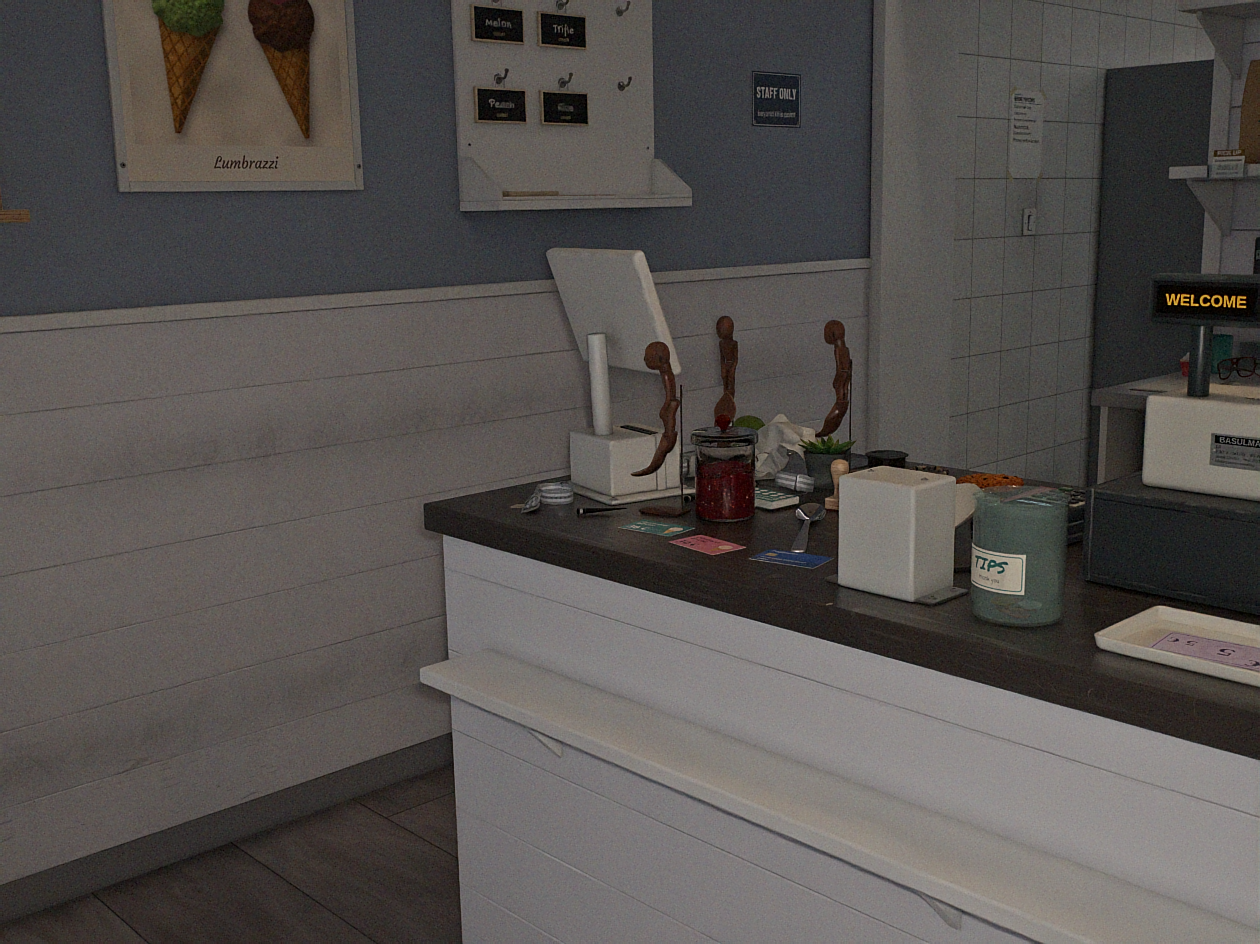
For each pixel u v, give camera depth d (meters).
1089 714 1.235
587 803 1.804
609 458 1.920
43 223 2.486
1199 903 1.183
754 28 3.713
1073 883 1.227
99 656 2.658
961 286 4.566
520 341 3.282
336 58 2.844
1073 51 4.865
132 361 2.627
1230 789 1.147
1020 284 4.820
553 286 3.321
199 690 2.815
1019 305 4.834
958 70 4.395
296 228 2.839
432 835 2.926
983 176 4.572
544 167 3.252
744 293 3.815
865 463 2.164
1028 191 4.778
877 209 4.142
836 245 4.079
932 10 4.174
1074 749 1.251
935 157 4.283
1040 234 4.870
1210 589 1.377
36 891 2.631
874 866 1.294
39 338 2.501
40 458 2.530
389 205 2.987
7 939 2.540
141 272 2.623
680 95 3.553
